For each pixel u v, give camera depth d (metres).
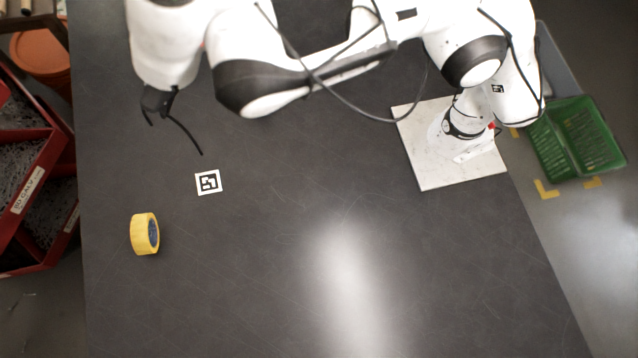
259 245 1.056
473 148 1.192
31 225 1.386
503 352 1.018
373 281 1.051
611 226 1.956
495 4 0.647
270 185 1.120
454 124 1.070
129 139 1.128
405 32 0.520
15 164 1.150
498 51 0.593
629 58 2.364
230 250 1.044
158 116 1.163
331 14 1.363
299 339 0.983
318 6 1.370
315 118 1.211
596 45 2.376
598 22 2.446
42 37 1.609
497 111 0.878
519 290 1.080
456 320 1.036
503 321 1.046
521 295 1.076
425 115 1.241
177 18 0.390
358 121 1.222
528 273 1.100
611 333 1.767
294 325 0.993
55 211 1.411
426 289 1.057
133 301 0.977
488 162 1.202
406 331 1.014
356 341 0.994
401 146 1.205
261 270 1.033
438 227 1.123
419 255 1.088
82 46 1.223
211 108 1.189
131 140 1.128
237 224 1.071
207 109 1.186
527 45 0.696
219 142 1.152
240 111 0.457
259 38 0.440
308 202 1.112
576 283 1.834
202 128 1.163
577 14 2.453
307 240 1.073
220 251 1.041
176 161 1.118
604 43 2.388
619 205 2.002
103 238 1.024
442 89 1.295
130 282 0.992
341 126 1.210
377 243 1.089
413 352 0.997
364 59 0.488
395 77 1.295
